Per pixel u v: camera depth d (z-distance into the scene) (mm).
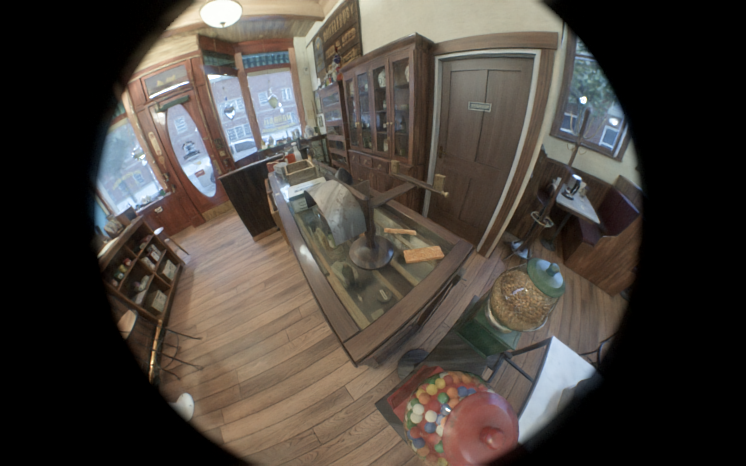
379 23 1221
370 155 2158
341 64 2066
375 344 267
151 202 1891
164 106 1239
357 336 282
